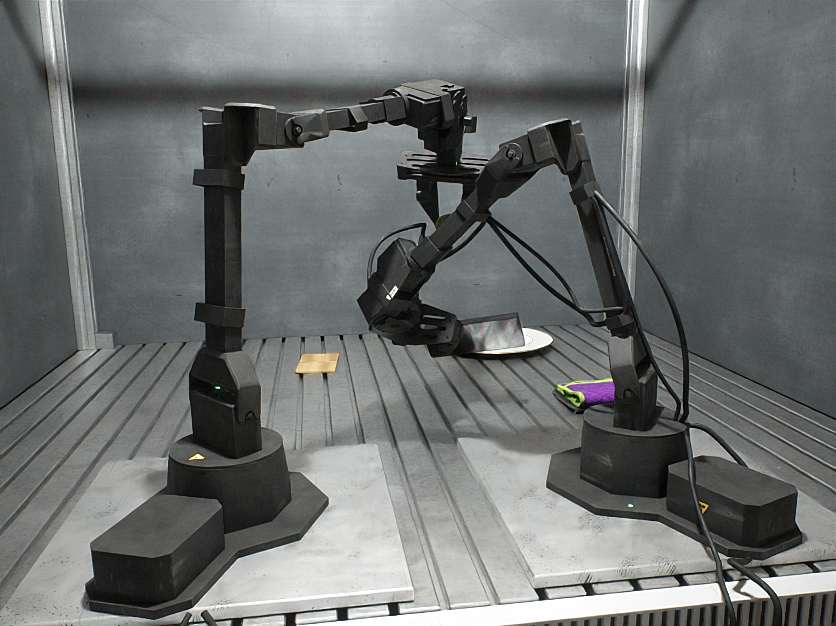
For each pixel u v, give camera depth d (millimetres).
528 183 1767
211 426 779
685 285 1572
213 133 735
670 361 1485
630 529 761
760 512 695
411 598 660
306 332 1759
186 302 1702
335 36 1634
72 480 938
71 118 1555
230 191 735
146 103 1603
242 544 723
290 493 816
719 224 1431
